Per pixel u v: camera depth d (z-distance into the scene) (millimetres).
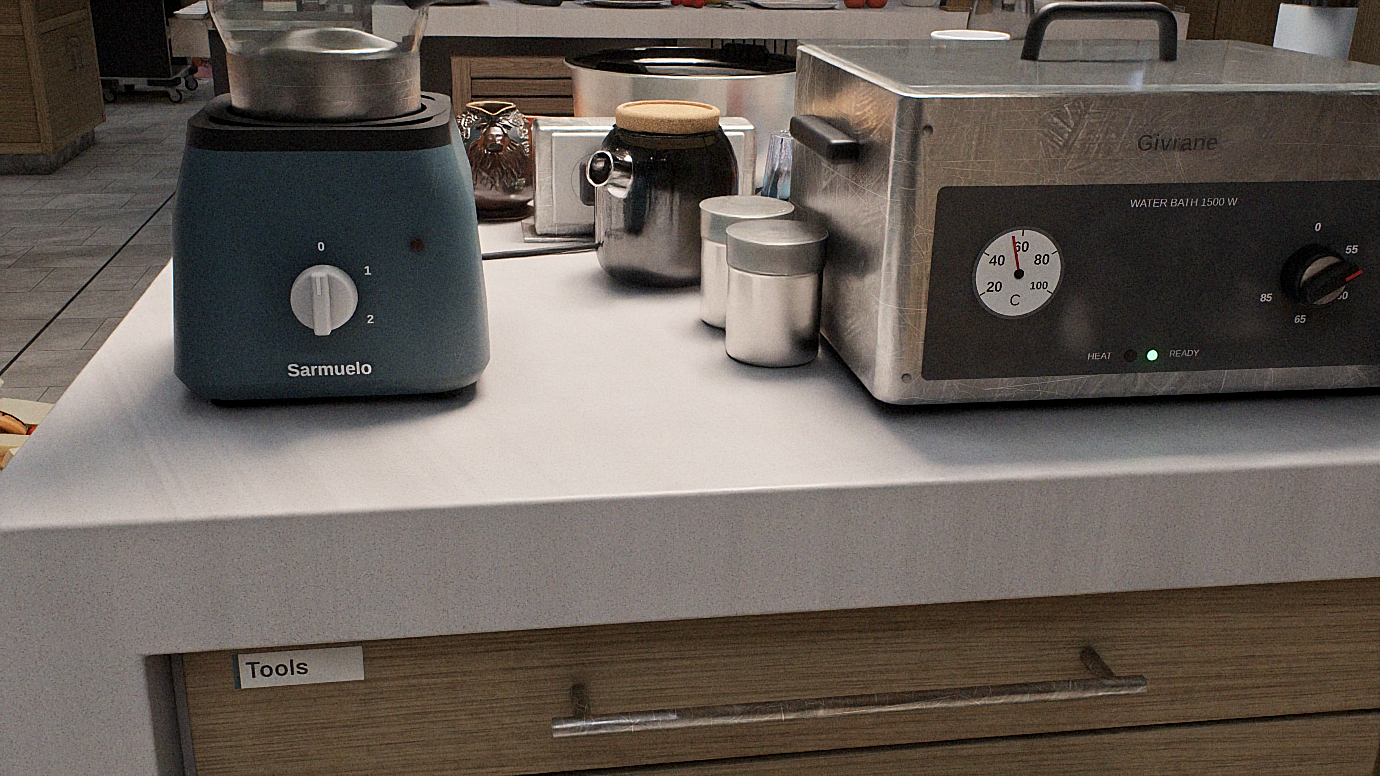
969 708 833
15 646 683
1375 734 894
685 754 810
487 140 1266
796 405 843
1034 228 786
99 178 5857
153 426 786
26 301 4119
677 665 787
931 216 774
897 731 830
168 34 7852
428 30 3743
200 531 678
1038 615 817
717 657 790
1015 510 753
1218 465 769
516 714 781
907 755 838
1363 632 863
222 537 681
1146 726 868
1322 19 1485
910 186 767
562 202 1216
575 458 755
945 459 767
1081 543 768
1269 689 867
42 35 5741
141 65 7776
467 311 814
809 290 897
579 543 715
